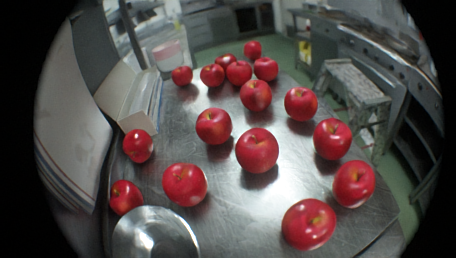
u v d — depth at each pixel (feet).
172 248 0.791
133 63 2.332
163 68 2.430
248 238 0.806
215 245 0.798
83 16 0.796
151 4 2.831
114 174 1.103
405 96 2.459
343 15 4.887
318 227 0.587
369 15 3.902
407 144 3.052
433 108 1.498
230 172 1.128
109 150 1.247
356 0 4.026
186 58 2.790
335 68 2.746
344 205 0.714
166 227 0.845
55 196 0.372
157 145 1.414
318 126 0.991
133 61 2.310
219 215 0.928
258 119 1.429
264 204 0.936
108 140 0.825
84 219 0.600
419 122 2.470
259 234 0.813
